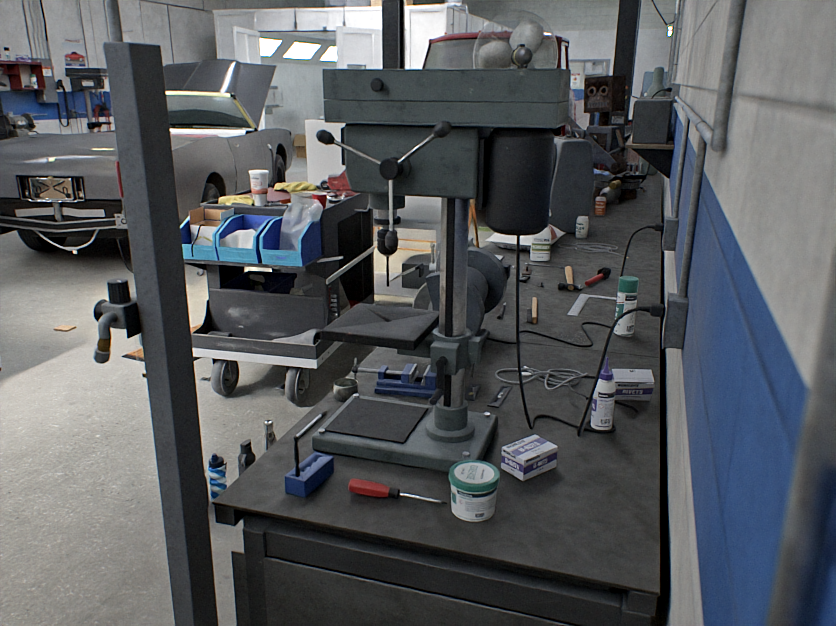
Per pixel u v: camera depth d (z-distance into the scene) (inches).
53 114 425.30
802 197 20.19
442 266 61.13
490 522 55.64
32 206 235.04
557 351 91.05
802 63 22.52
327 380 162.95
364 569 55.86
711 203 49.09
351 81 56.29
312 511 56.94
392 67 394.01
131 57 44.87
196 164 258.95
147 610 92.55
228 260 139.37
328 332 62.56
